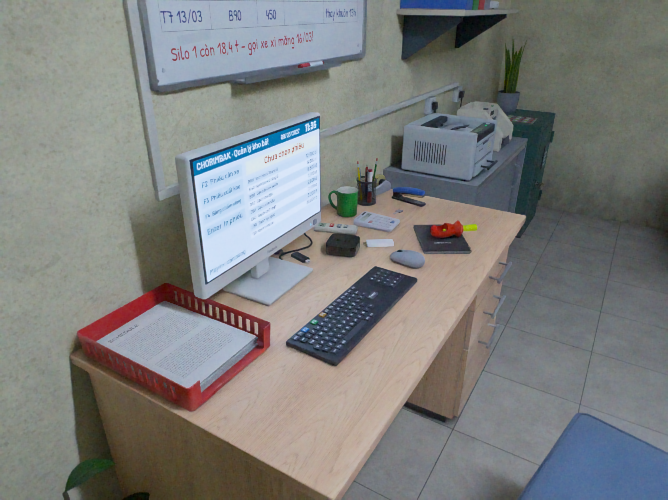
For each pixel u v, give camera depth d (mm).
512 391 2087
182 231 1326
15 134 910
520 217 1847
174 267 1332
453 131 2132
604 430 1305
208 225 1108
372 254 1568
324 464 854
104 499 1315
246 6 1327
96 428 1235
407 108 2414
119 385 1041
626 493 1138
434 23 2088
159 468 1145
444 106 2862
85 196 1059
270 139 1239
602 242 3401
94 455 1250
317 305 1302
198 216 1074
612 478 1172
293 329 1206
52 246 1022
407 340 1169
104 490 1307
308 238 1671
